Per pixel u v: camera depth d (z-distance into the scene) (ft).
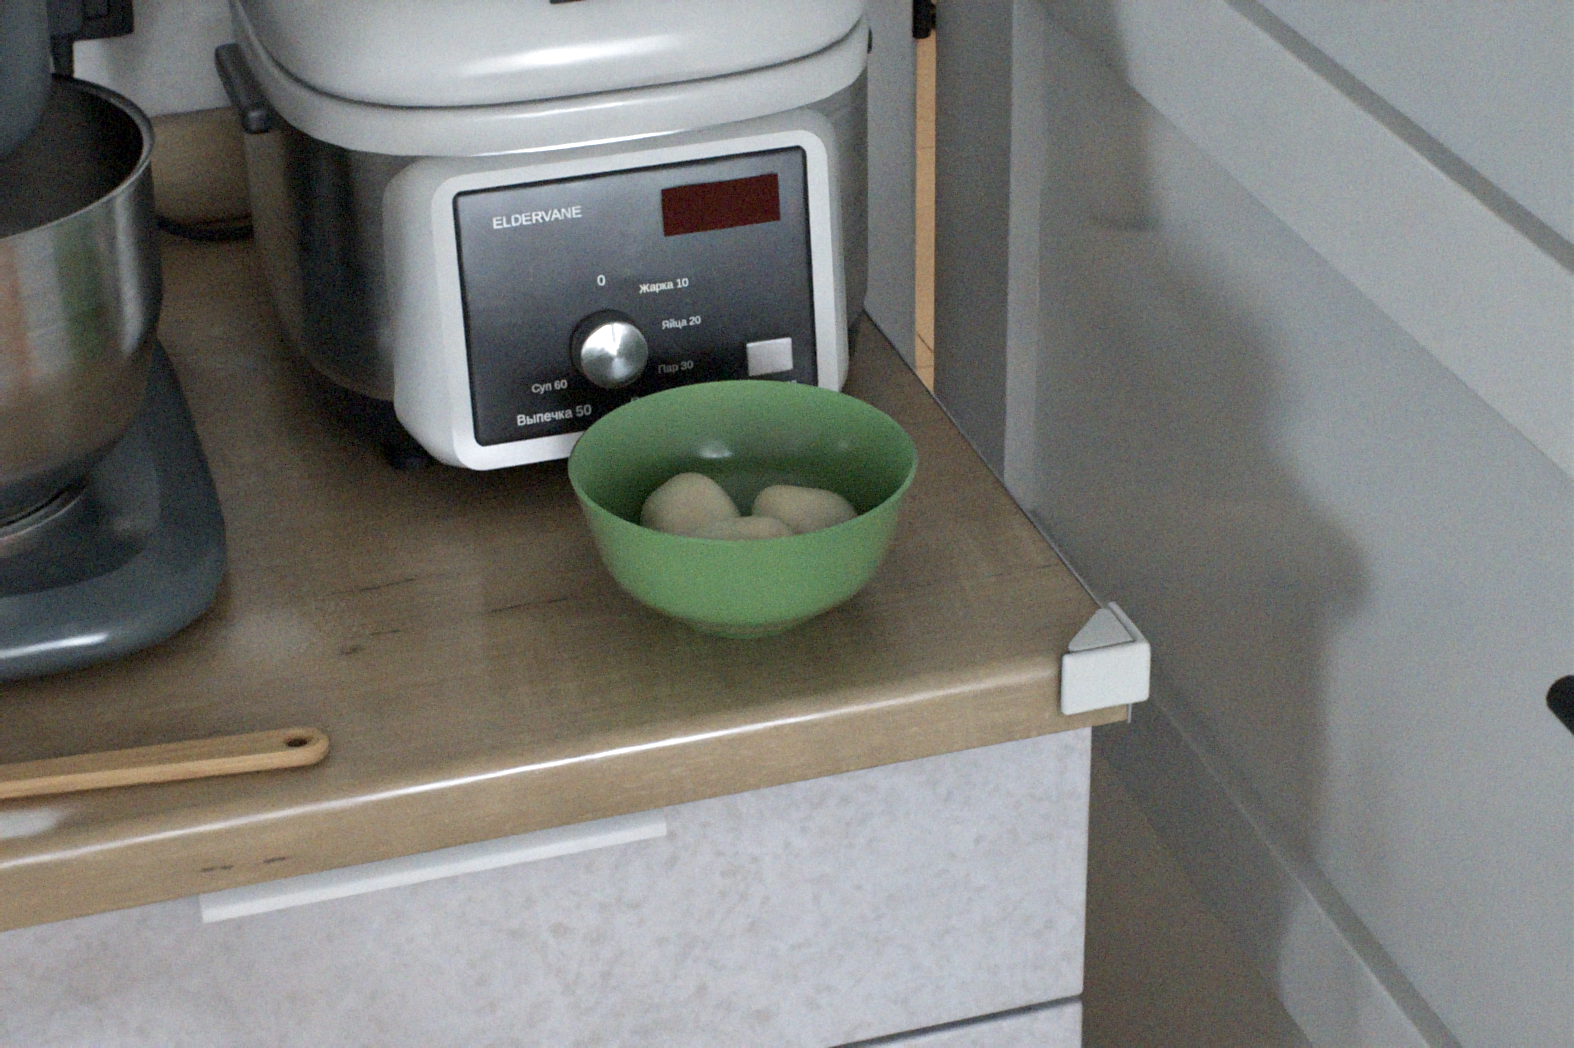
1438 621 4.683
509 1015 4.629
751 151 4.840
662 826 4.485
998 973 4.869
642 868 4.582
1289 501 5.121
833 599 4.507
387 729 4.416
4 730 4.430
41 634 4.473
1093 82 5.639
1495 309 4.266
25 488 4.478
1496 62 4.260
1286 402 5.072
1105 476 5.887
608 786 4.413
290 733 4.365
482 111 4.744
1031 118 5.904
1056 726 4.598
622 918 4.612
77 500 4.681
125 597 4.528
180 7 5.778
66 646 4.483
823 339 4.980
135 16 5.761
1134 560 5.814
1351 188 4.620
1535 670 4.423
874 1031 4.848
